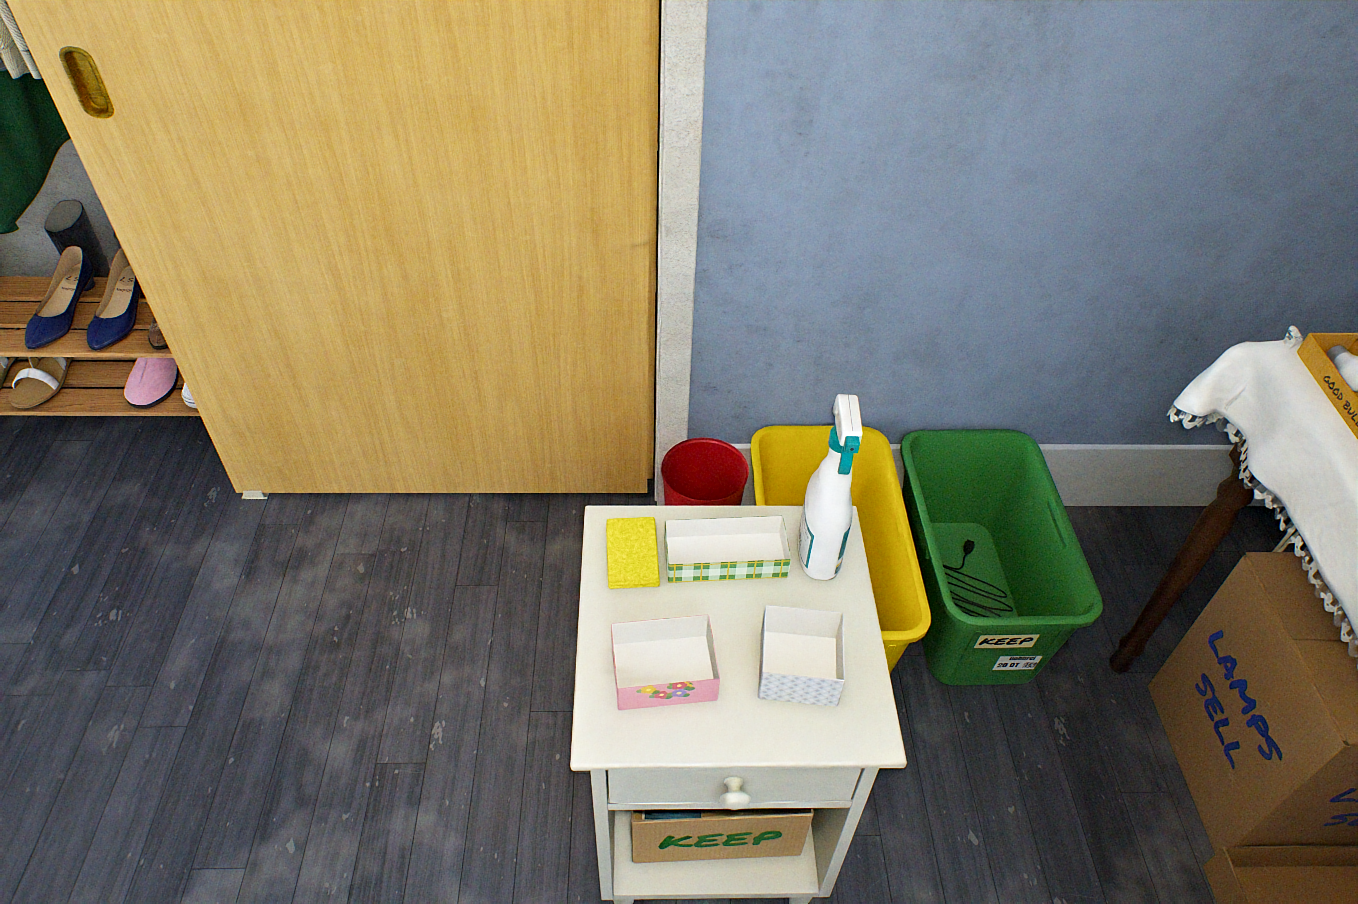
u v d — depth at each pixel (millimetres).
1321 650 1483
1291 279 1803
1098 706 1889
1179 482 2187
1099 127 1573
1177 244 1741
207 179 1622
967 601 2046
